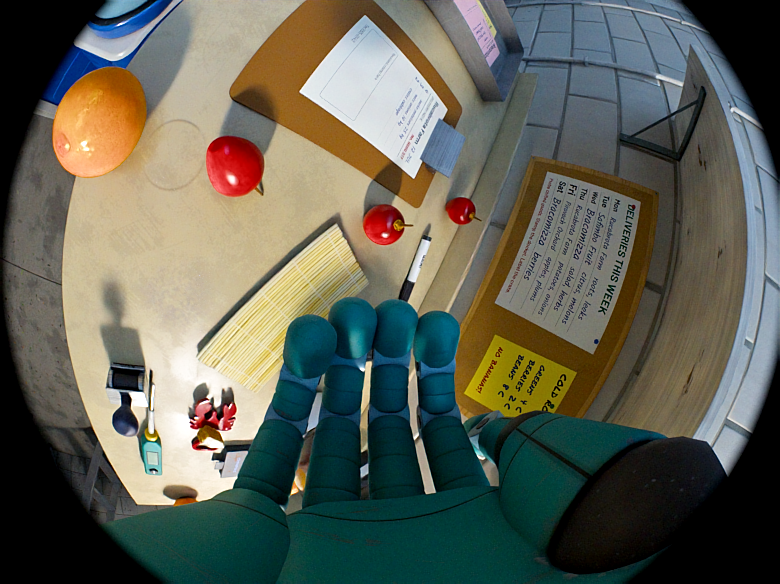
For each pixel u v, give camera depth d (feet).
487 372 1.241
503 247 1.385
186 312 0.594
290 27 0.439
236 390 0.825
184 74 0.318
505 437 0.171
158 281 0.494
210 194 0.550
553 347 1.051
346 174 0.875
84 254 0.259
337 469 0.189
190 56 0.297
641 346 0.749
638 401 0.571
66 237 0.190
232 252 0.670
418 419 0.320
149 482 0.419
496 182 1.495
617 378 0.795
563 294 1.088
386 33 0.660
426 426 0.290
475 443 0.269
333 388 0.291
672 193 0.706
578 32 1.151
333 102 0.686
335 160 0.816
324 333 0.243
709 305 0.297
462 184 1.463
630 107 0.891
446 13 0.692
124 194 0.334
